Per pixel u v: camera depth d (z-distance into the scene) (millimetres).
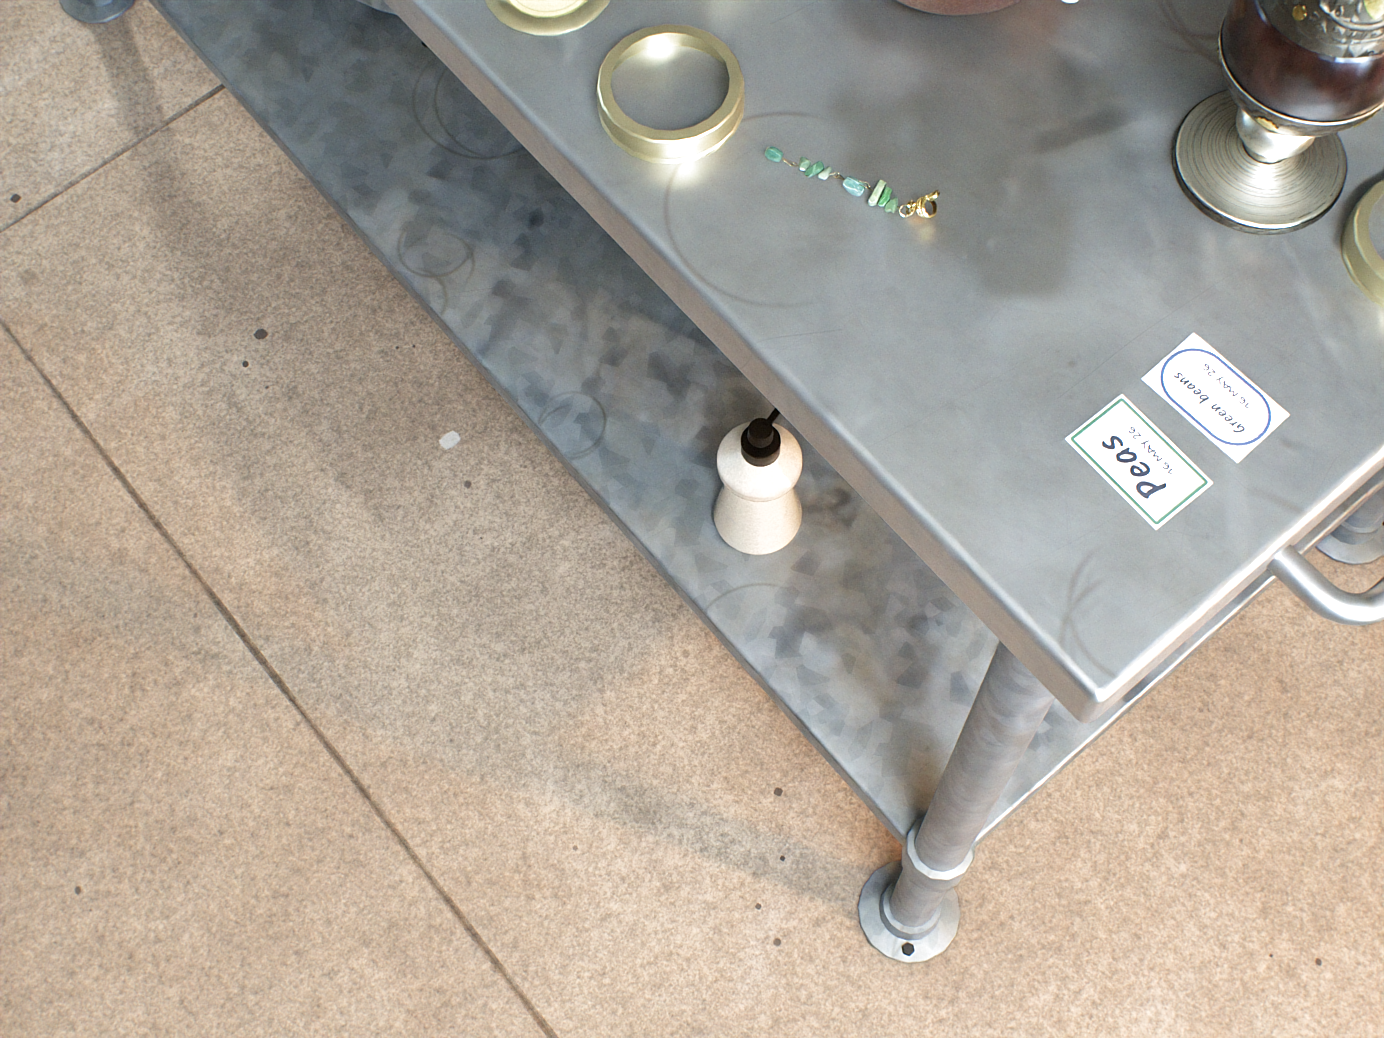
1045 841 1623
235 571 1749
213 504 1779
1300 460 787
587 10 894
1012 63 878
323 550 1756
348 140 1648
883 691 1419
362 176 1631
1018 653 783
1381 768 1645
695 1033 1560
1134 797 1638
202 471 1794
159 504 1780
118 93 1989
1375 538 1732
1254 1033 1551
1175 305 820
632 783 1653
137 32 2023
